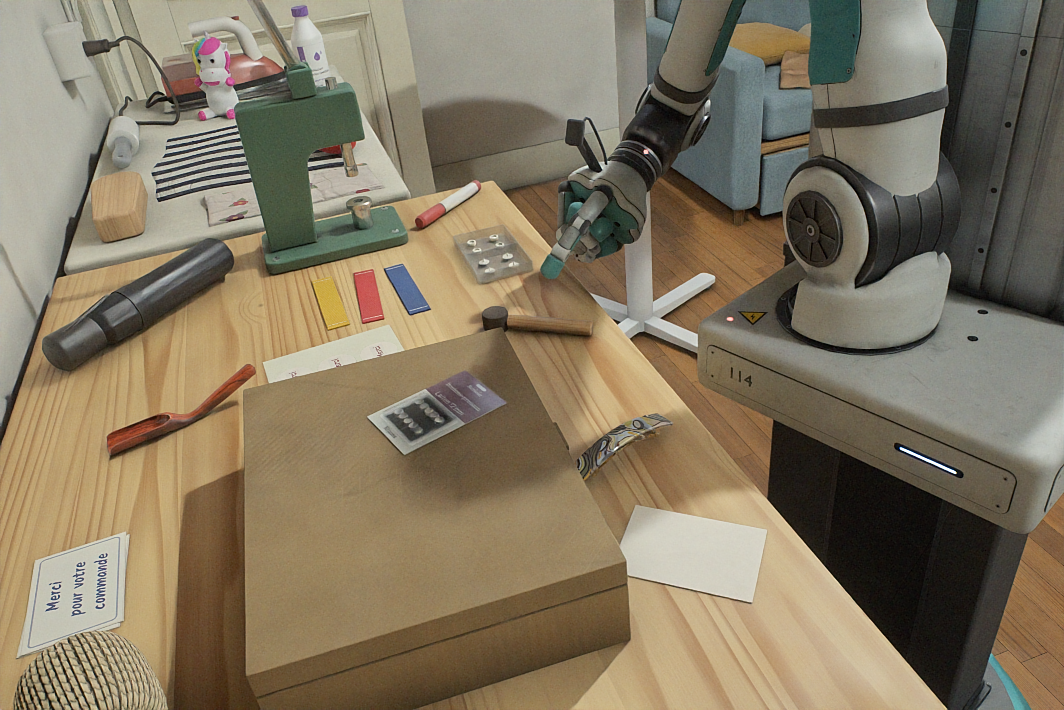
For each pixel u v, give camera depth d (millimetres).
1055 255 741
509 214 1144
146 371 900
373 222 1130
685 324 2541
